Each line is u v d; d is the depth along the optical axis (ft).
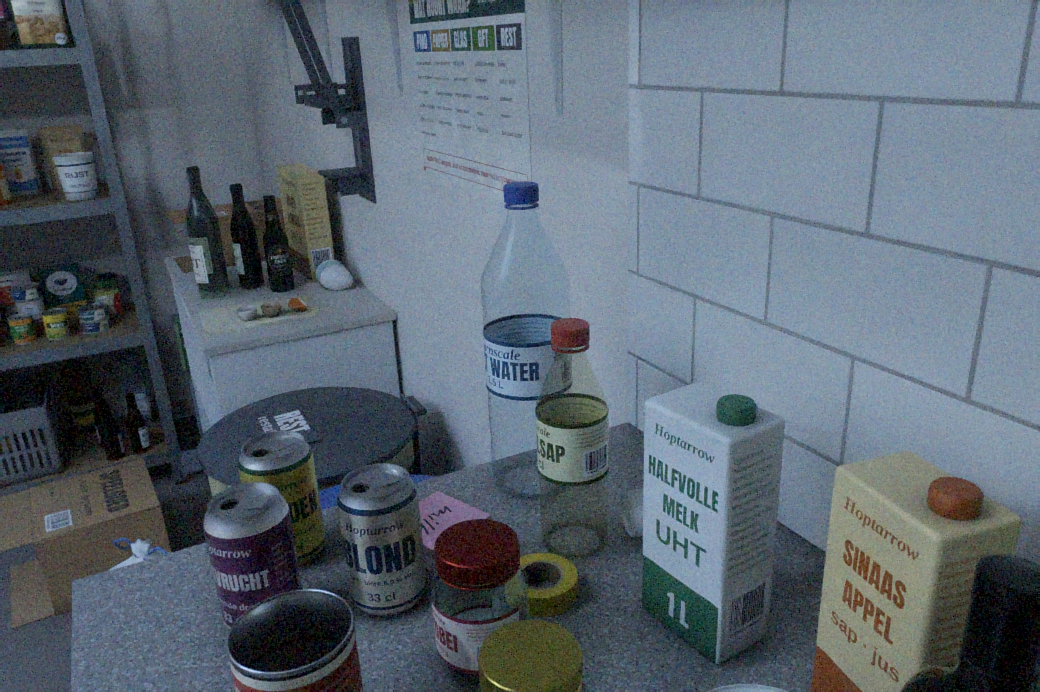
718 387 2.682
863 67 1.938
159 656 2.109
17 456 8.183
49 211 7.610
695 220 2.614
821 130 2.088
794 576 2.297
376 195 5.756
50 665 6.374
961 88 1.732
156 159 9.071
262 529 2.033
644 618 2.161
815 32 2.043
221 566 2.052
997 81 1.661
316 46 5.315
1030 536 1.799
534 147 3.532
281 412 5.069
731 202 2.445
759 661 1.996
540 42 3.307
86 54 7.364
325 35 6.035
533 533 2.554
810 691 1.899
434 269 4.988
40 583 7.359
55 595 6.876
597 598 2.246
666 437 1.940
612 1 2.817
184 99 9.018
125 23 8.549
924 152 1.840
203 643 2.148
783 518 2.524
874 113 1.937
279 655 1.788
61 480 7.619
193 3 8.778
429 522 2.578
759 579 1.965
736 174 2.401
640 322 3.019
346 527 2.120
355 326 5.765
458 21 3.953
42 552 6.720
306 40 5.276
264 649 1.757
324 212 6.613
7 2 7.833
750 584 1.948
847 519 1.631
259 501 2.098
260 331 5.603
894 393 2.050
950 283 1.848
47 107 8.458
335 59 5.984
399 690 1.960
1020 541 1.823
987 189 1.726
